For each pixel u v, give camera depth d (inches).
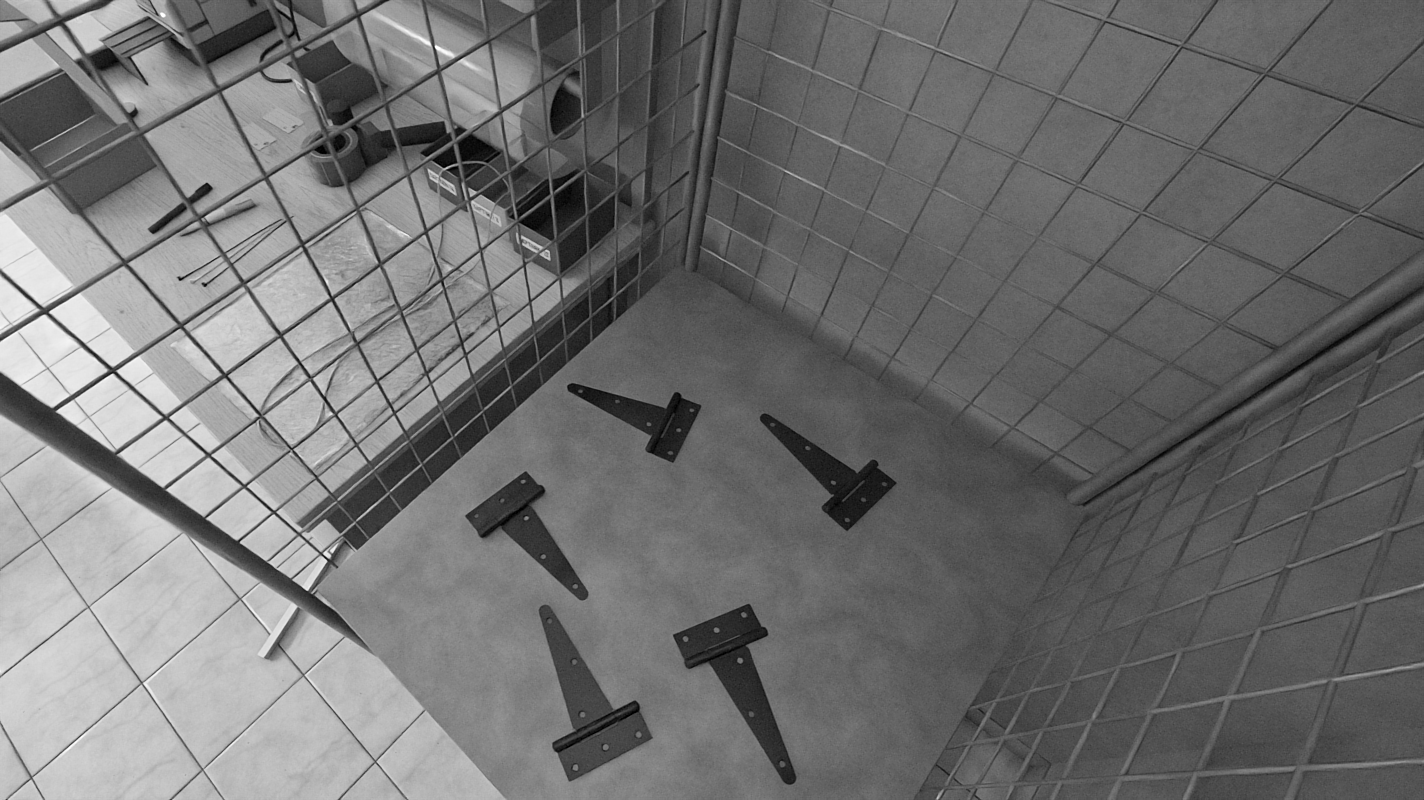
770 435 34.20
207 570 69.75
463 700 28.35
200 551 70.92
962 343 33.23
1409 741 30.07
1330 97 17.25
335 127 45.26
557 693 28.34
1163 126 21.96
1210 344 25.41
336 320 39.27
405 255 41.72
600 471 33.56
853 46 27.16
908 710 27.45
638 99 34.83
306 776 59.57
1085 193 24.90
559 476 33.51
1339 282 21.53
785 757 26.66
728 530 31.71
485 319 38.85
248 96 50.88
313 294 40.38
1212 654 35.53
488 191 42.99
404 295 40.04
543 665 28.94
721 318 38.17
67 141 48.78
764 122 32.55
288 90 51.06
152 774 60.17
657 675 28.54
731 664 28.53
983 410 32.06
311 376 22.85
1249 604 31.89
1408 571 25.96
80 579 69.82
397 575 31.26
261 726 61.83
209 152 47.66
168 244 43.08
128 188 46.04
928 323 33.84
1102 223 25.18
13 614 68.21
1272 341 23.93
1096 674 20.27
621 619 29.80
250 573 26.37
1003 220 25.23
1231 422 24.11
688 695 28.09
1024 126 24.80
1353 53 18.08
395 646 29.61
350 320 39.23
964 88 25.35
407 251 41.89
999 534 31.06
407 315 39.24
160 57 54.07
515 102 22.35
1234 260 23.09
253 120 49.34
